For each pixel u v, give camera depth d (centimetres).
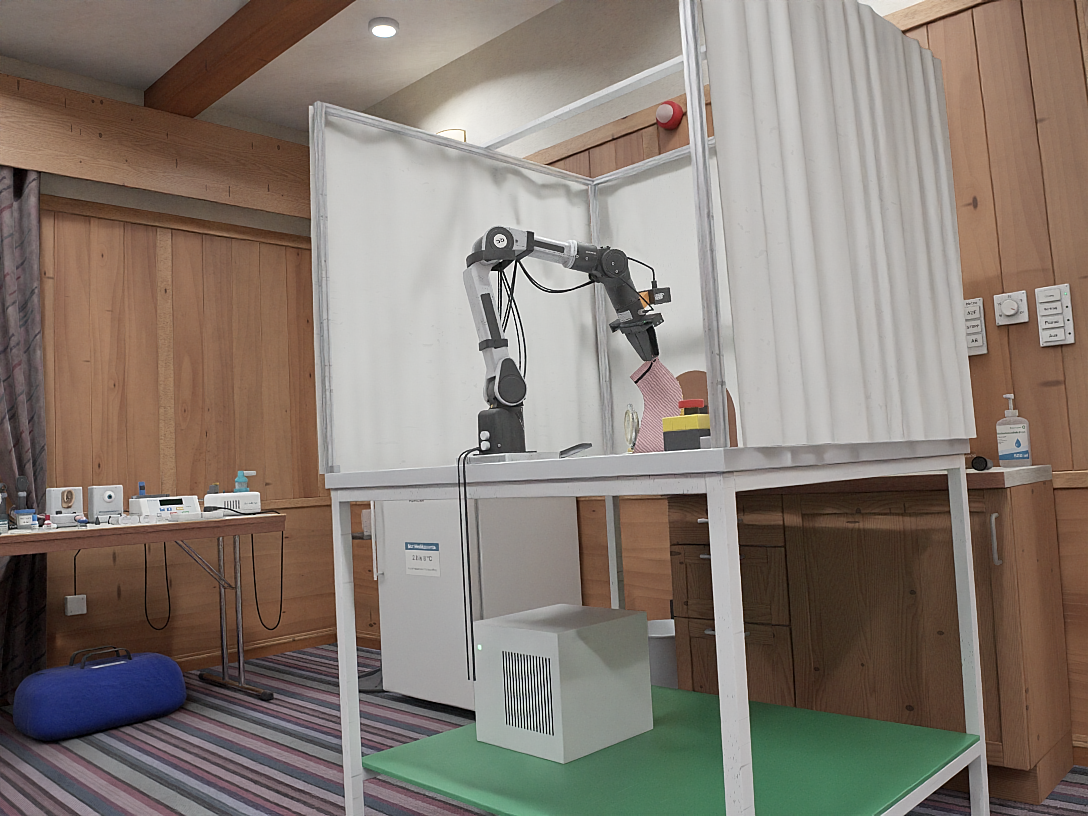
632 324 185.9
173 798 242.4
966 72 252.1
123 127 396.3
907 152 183.0
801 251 145.5
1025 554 210.3
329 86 433.7
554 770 186.2
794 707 222.6
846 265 155.1
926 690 217.6
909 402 171.7
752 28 142.6
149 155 404.1
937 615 216.2
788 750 189.9
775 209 141.4
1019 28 241.9
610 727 201.2
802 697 240.4
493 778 183.2
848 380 152.4
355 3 357.9
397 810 227.5
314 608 465.6
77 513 326.2
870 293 161.9
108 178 389.6
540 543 335.1
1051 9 236.0
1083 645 228.6
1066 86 233.5
